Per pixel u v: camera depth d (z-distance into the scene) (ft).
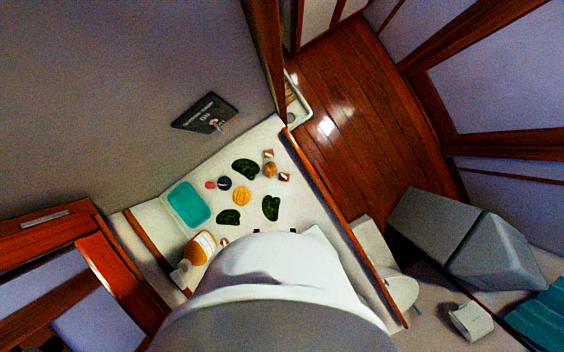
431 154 4.022
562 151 1.567
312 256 0.227
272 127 1.481
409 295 3.003
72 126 0.354
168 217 1.633
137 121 0.515
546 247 2.234
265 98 1.048
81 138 0.408
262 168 1.541
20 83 0.194
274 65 0.643
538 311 1.688
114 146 0.543
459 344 2.191
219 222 1.632
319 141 4.202
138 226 1.287
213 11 0.341
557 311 1.571
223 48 0.467
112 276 0.576
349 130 4.106
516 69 1.752
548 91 1.518
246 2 0.331
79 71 0.264
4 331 0.261
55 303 0.376
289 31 2.965
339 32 3.779
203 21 0.350
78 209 0.632
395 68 3.803
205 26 0.365
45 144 0.329
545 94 1.562
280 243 0.245
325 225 1.575
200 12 0.325
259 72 0.716
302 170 1.516
